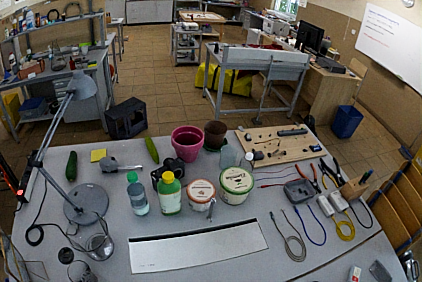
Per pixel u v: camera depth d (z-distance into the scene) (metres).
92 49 2.110
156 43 4.687
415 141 2.300
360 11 2.893
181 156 0.929
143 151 0.996
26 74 1.492
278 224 0.765
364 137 2.597
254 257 0.659
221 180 0.790
